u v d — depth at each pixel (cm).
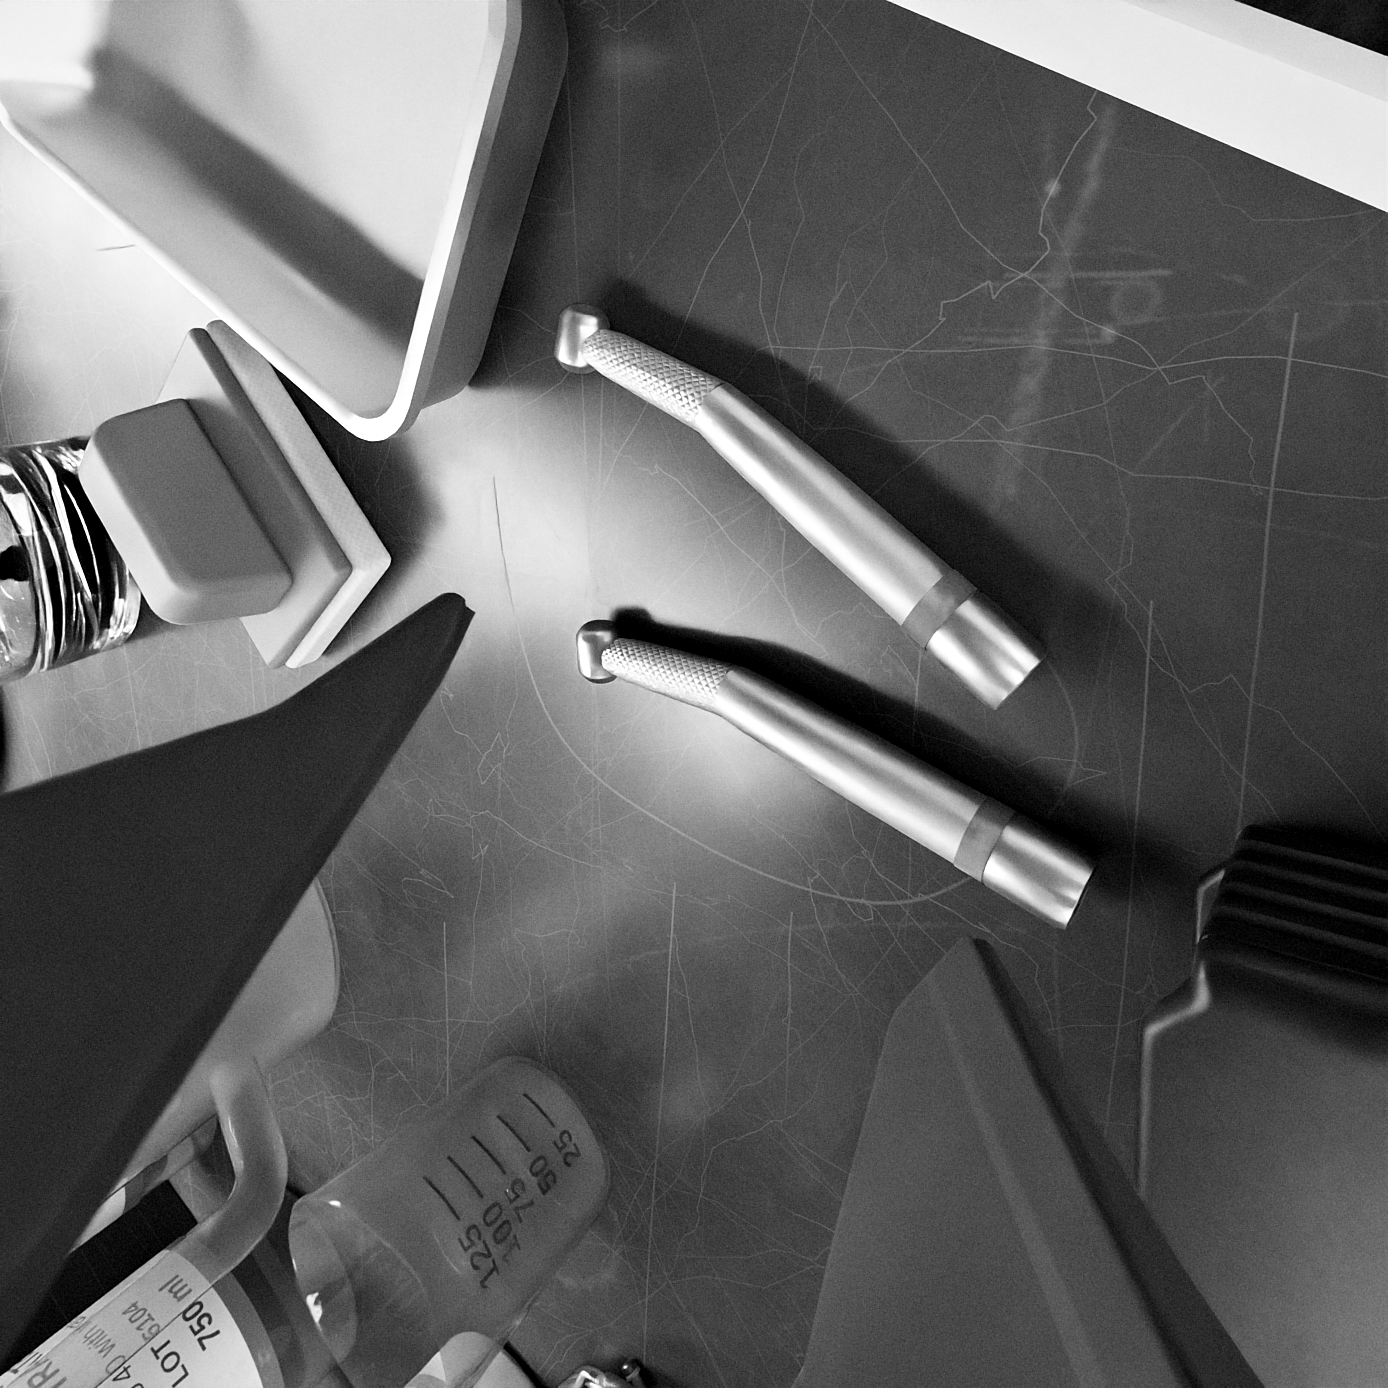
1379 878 16.0
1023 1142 7.8
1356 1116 13.6
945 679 21.1
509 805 30.1
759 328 21.8
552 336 25.2
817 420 21.5
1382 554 16.2
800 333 21.3
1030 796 20.6
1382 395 15.8
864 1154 9.0
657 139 22.2
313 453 30.9
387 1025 36.7
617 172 23.0
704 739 25.2
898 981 23.4
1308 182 15.7
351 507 30.6
